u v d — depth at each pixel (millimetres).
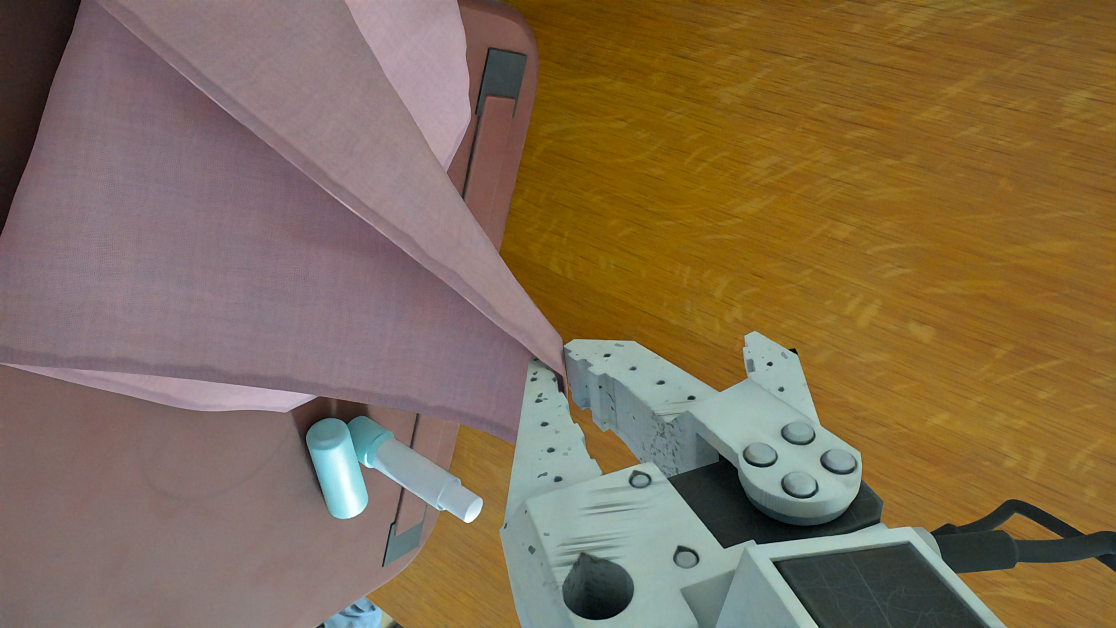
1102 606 400
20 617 260
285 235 219
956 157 402
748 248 470
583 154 521
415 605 686
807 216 448
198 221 211
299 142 193
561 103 524
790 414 155
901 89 411
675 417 166
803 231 451
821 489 137
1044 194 384
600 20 498
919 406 432
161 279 210
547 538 139
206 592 330
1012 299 399
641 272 512
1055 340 392
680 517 140
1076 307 385
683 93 476
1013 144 388
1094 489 393
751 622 109
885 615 103
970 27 390
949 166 405
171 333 213
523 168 549
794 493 136
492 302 201
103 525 274
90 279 203
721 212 476
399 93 305
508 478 603
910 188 417
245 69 195
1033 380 400
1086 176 374
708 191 478
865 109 422
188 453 293
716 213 477
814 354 459
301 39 210
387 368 221
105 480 267
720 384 494
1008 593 423
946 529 226
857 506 143
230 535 329
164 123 206
